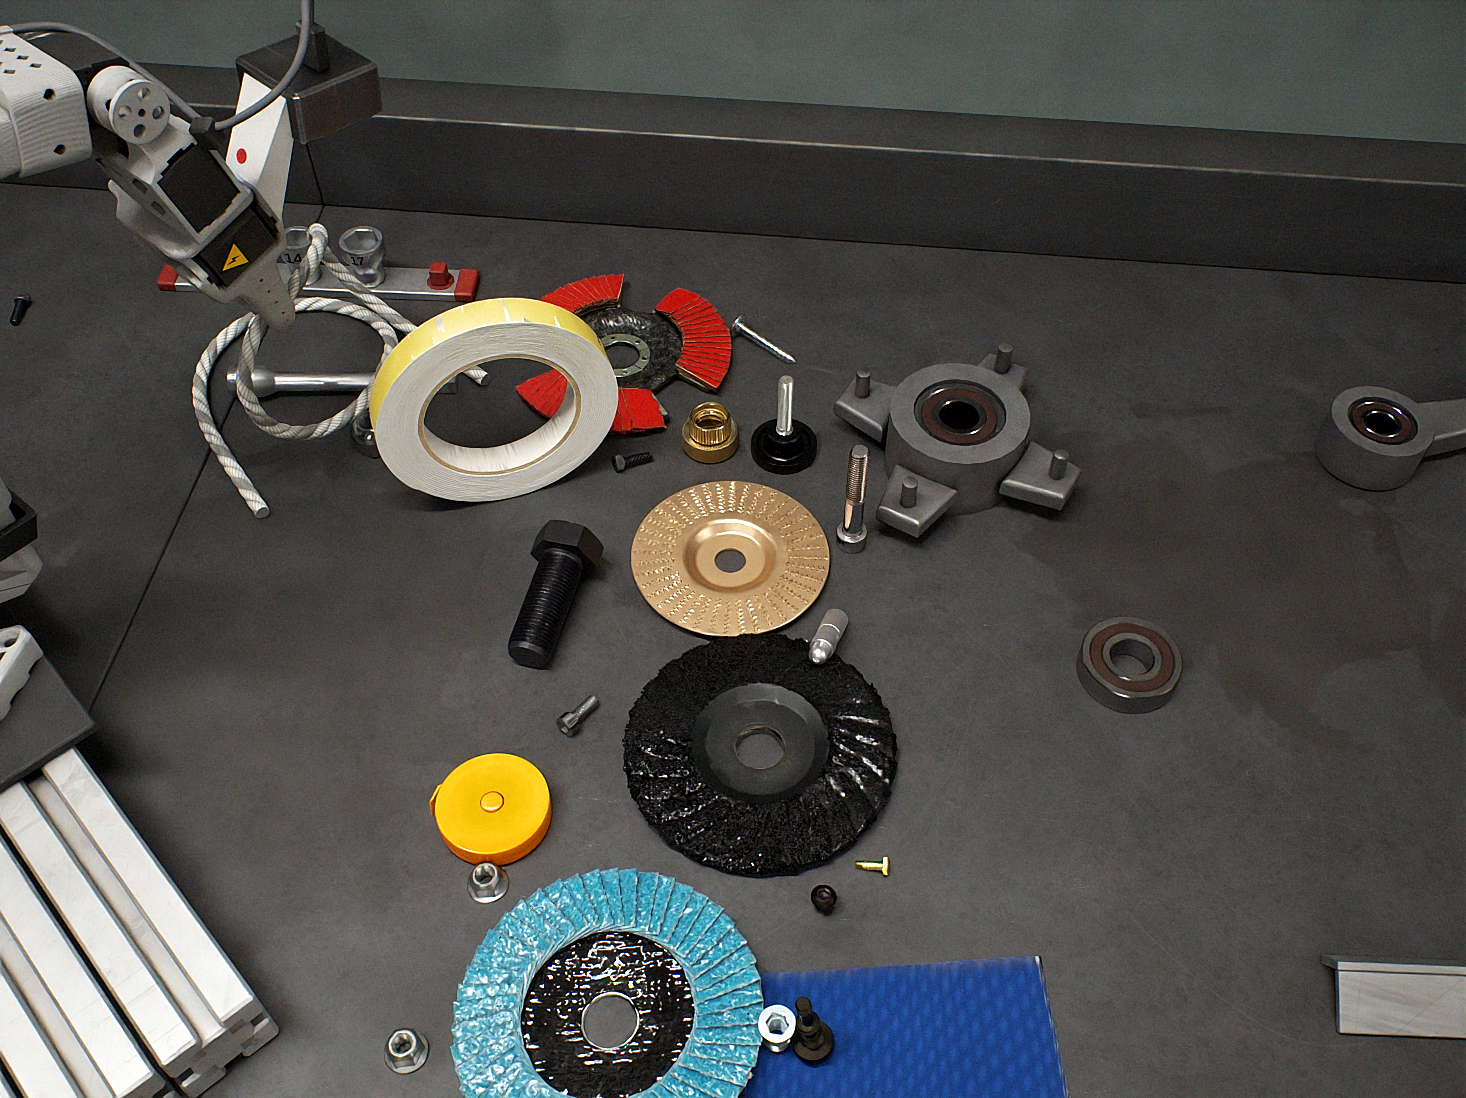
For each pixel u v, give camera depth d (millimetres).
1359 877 605
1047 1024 565
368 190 883
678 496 734
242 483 739
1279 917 594
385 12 829
